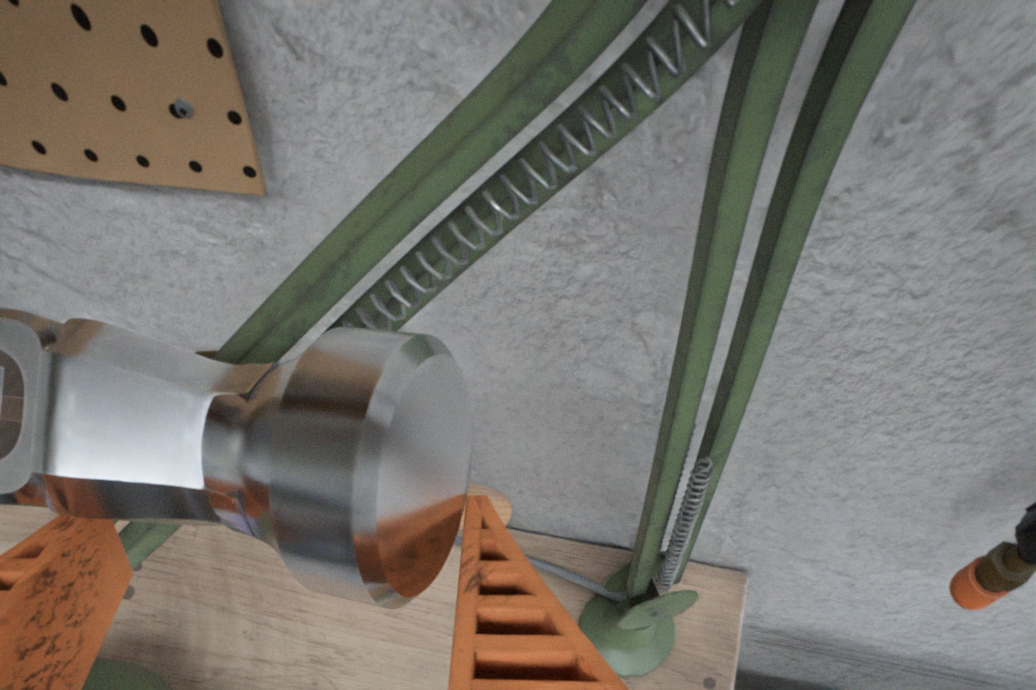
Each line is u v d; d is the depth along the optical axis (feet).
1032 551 1.189
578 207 1.088
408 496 0.370
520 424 1.611
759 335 0.873
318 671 1.943
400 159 1.078
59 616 0.436
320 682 1.935
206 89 0.954
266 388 0.370
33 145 1.100
